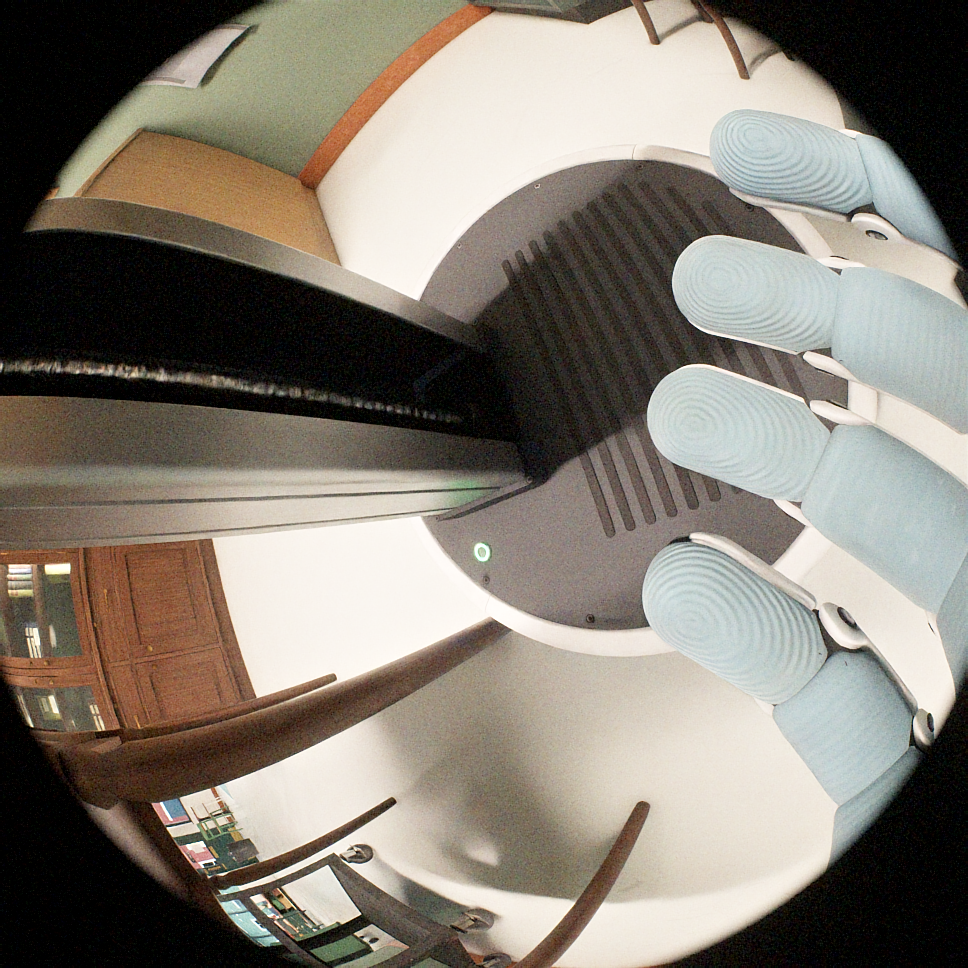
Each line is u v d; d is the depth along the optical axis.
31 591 0.898
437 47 0.800
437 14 0.644
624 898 0.463
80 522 0.102
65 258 0.093
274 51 0.559
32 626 0.790
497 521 0.368
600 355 0.304
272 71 0.643
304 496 0.181
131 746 0.140
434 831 0.806
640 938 0.390
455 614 0.741
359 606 0.942
